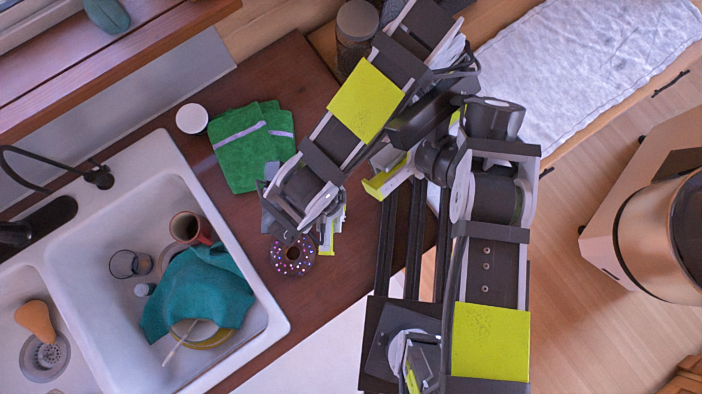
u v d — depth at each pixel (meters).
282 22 0.908
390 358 0.697
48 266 0.839
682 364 1.643
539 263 1.746
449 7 0.941
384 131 0.437
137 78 0.781
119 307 0.953
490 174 0.422
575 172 1.825
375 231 0.859
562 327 1.694
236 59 0.922
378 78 0.441
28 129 0.667
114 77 0.682
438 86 0.437
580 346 1.679
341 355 1.665
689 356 1.659
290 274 0.810
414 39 0.423
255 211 0.868
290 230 0.529
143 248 1.042
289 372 1.652
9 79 0.665
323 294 0.834
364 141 0.461
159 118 0.910
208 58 0.856
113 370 0.816
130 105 0.834
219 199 0.874
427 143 0.485
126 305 0.979
